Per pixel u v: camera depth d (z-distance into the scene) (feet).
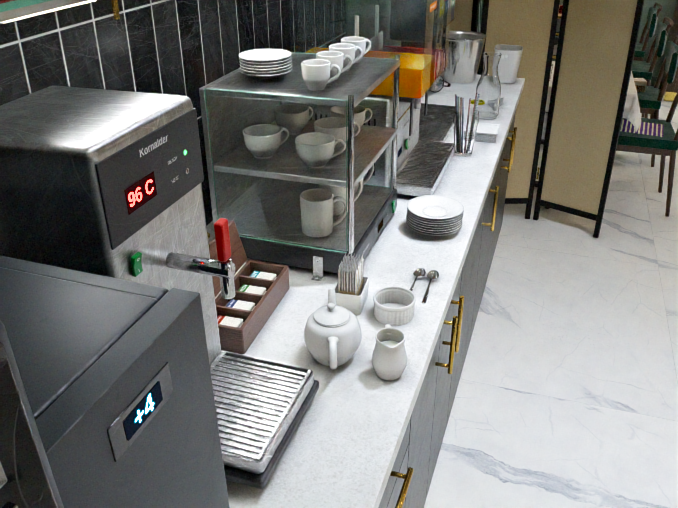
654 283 10.571
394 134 5.620
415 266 5.258
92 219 2.731
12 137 2.712
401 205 6.265
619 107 10.788
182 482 2.329
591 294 10.305
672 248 11.598
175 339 2.135
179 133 3.145
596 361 8.840
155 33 4.717
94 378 1.855
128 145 2.785
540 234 12.105
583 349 9.076
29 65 3.627
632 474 7.100
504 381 8.510
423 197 5.900
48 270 2.388
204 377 2.376
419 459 5.392
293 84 4.757
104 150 2.645
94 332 2.049
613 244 11.746
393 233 5.761
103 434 1.824
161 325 2.082
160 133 2.992
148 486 2.103
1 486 1.235
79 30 3.964
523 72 11.295
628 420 7.839
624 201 13.361
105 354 1.952
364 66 5.224
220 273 3.131
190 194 3.346
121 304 2.188
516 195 12.438
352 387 3.992
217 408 3.627
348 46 5.108
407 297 4.690
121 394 1.883
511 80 10.114
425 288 4.970
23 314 2.138
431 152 7.045
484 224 7.609
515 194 12.428
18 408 1.271
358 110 5.632
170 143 3.084
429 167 6.668
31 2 2.678
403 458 4.524
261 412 3.485
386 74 5.067
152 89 4.795
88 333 2.045
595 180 11.570
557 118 11.567
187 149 3.238
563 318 9.739
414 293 4.910
